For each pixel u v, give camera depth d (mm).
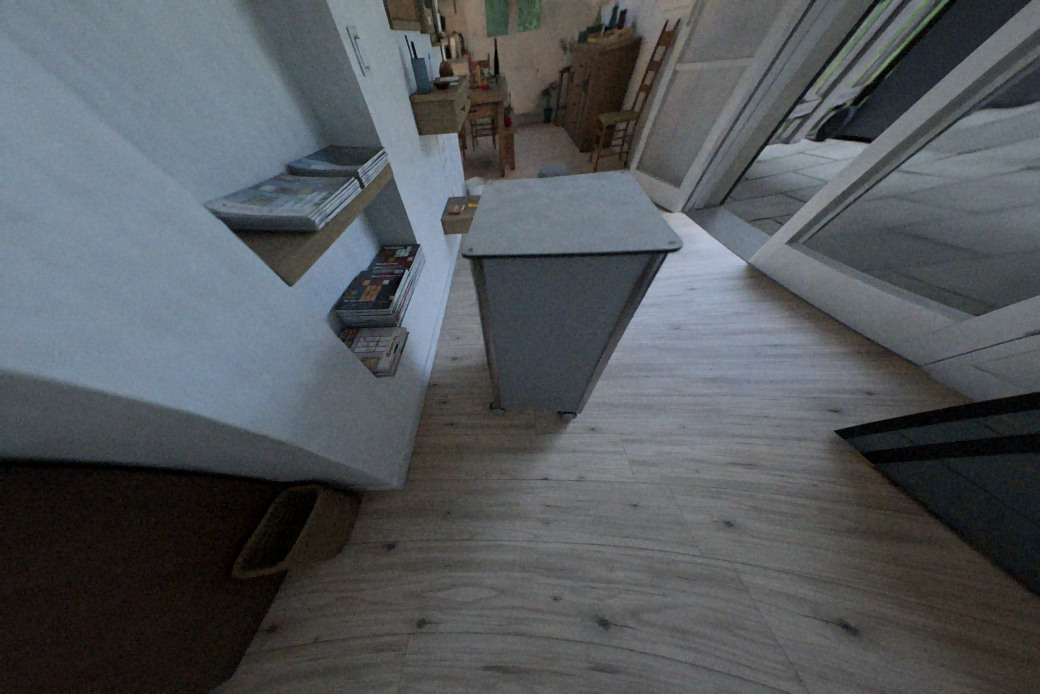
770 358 1277
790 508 907
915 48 2552
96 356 331
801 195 2268
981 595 822
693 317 1493
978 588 829
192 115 621
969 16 2390
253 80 760
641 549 842
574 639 741
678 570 813
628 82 3468
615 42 3246
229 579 725
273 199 658
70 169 336
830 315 1412
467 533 893
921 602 805
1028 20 1139
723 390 1181
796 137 2938
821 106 2795
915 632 776
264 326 486
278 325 512
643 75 3131
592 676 710
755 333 1383
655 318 1513
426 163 1501
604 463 1006
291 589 862
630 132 3333
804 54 1787
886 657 750
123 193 361
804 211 1521
